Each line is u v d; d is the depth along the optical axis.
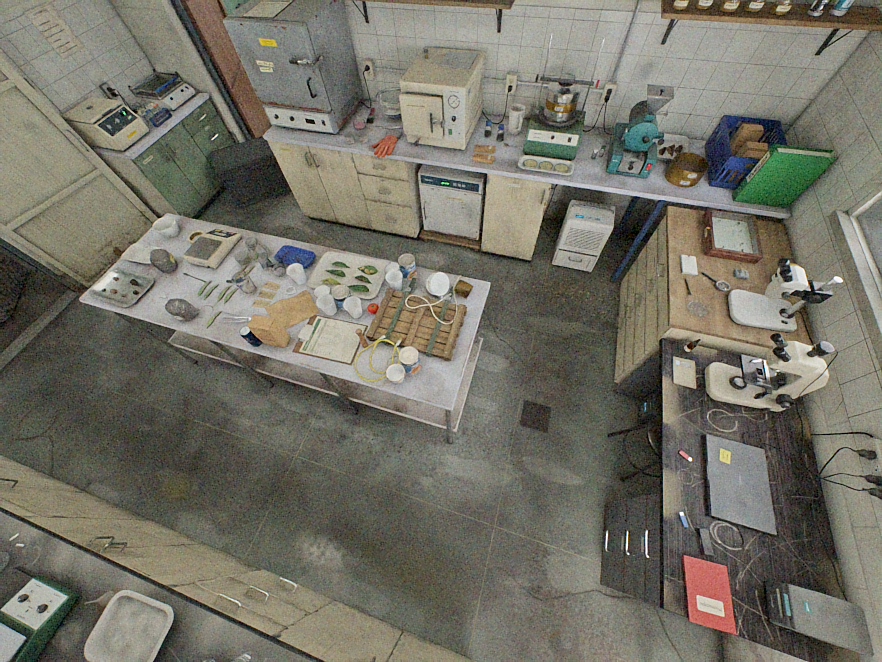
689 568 1.287
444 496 2.139
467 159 2.403
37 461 2.368
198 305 1.856
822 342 1.258
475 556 1.973
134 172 2.973
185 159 3.251
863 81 1.734
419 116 2.257
